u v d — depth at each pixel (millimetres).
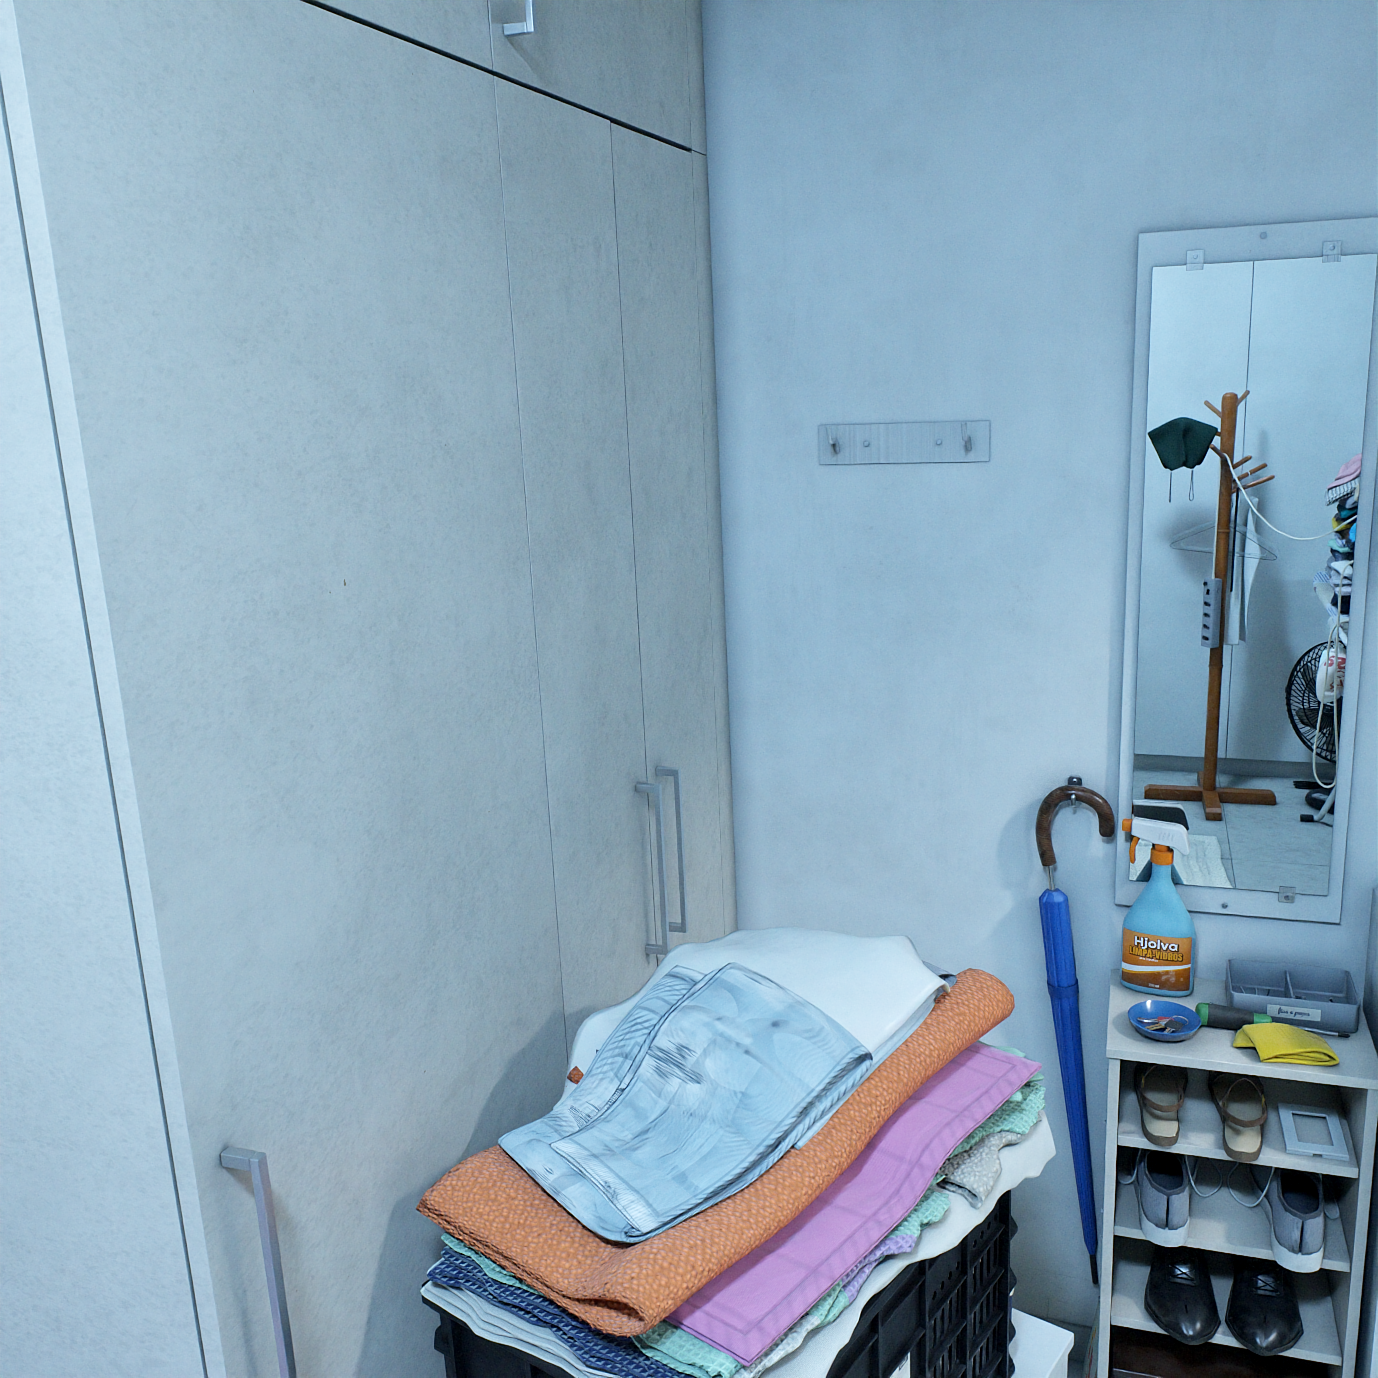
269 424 1025
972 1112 1298
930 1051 1312
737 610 2169
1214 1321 1939
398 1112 1245
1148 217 1834
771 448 2084
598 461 1646
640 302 1762
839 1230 1170
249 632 1011
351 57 1111
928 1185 1219
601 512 1661
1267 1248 1887
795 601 2133
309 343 1070
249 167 991
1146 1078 2037
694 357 1980
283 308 1036
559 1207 1186
